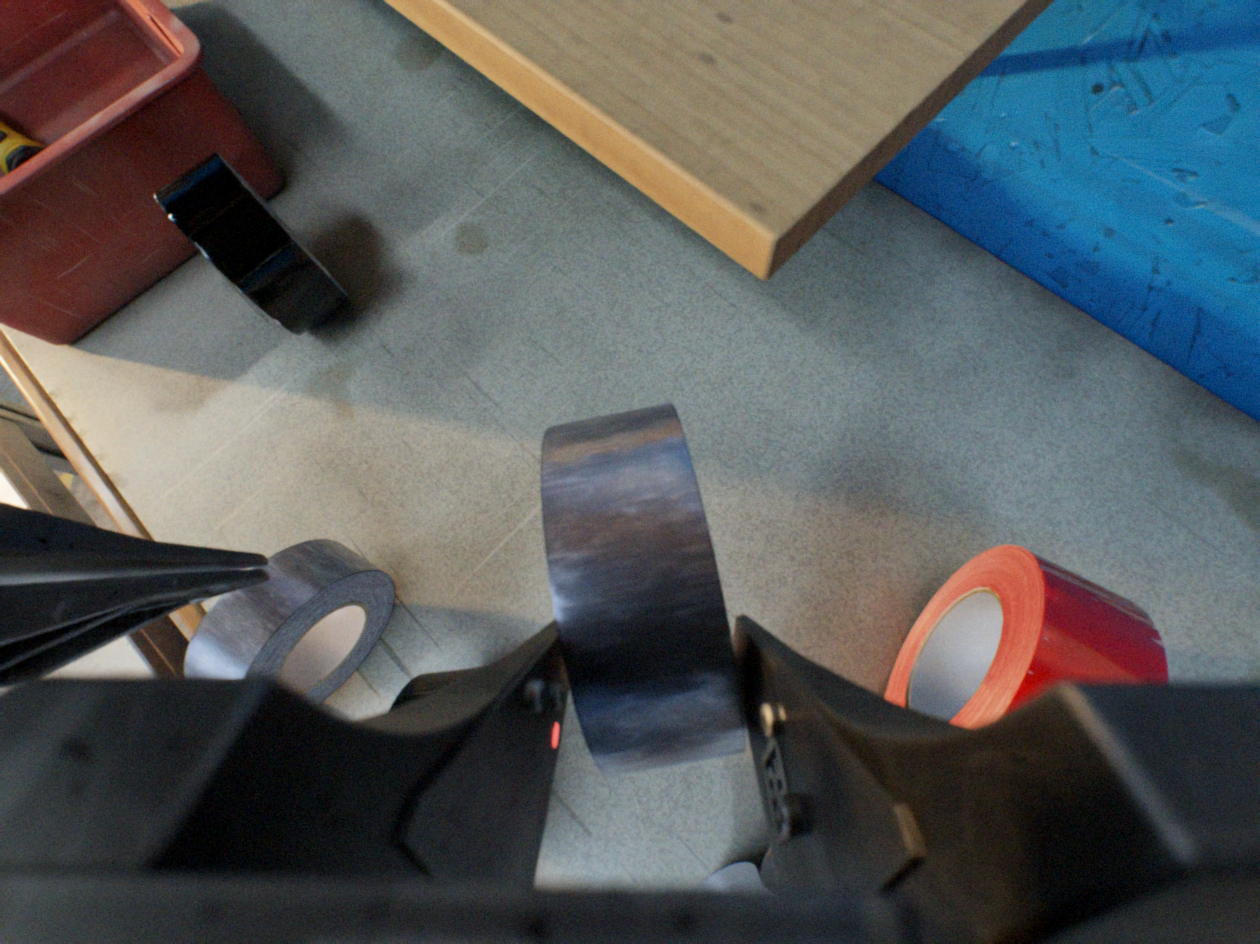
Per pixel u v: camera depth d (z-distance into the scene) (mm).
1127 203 332
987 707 228
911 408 387
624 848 326
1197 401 373
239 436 424
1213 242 316
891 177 434
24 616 151
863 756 67
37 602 154
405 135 496
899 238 427
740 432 392
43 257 402
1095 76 300
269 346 444
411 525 392
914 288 413
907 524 365
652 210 452
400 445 411
